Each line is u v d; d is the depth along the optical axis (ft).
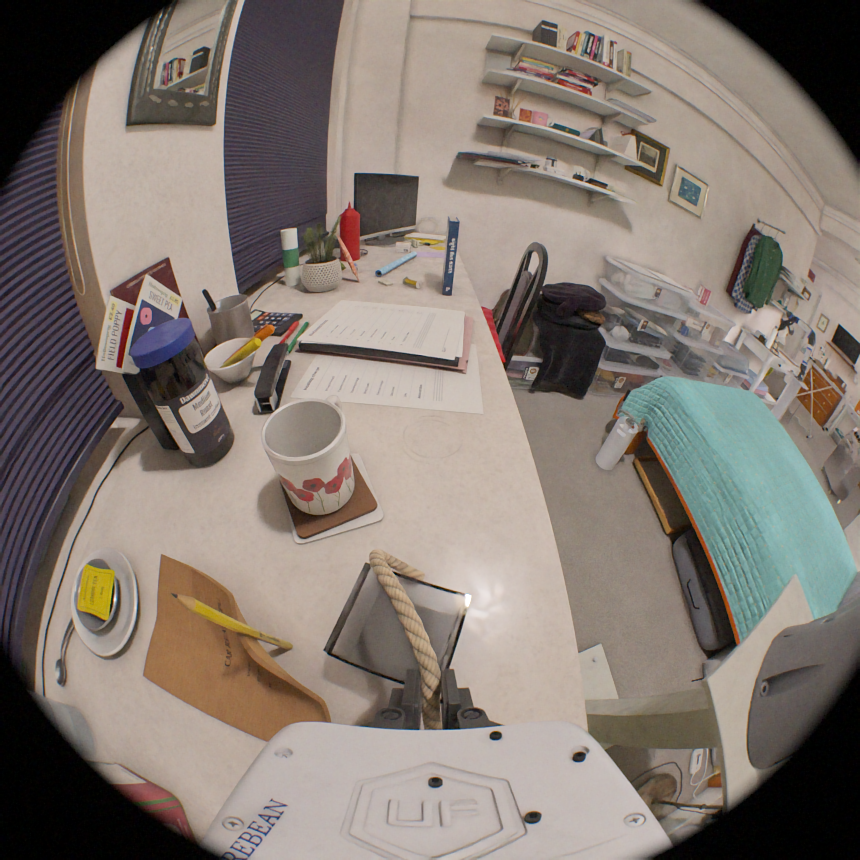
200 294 1.559
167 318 0.991
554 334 5.196
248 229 2.104
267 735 0.412
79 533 0.647
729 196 3.657
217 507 0.957
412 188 4.251
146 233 0.907
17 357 0.325
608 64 2.027
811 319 7.893
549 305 5.120
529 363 6.387
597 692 2.171
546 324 5.271
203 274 1.539
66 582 0.455
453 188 4.613
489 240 5.325
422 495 1.118
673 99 2.423
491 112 3.518
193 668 0.494
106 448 1.026
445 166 4.311
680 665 2.204
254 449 1.192
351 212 3.061
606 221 4.849
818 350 7.737
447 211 4.928
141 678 0.382
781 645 0.398
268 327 1.441
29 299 0.330
